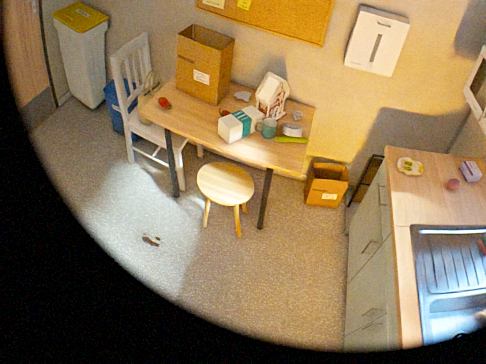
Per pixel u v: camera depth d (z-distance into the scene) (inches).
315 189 74.83
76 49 62.30
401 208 44.53
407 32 67.69
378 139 81.08
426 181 52.32
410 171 54.31
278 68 76.00
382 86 76.65
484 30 72.49
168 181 66.09
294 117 70.63
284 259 56.32
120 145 68.45
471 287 28.36
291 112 72.31
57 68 65.26
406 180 51.74
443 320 26.00
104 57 74.27
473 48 73.72
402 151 60.08
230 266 48.81
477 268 32.21
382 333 24.75
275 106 67.29
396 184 50.23
